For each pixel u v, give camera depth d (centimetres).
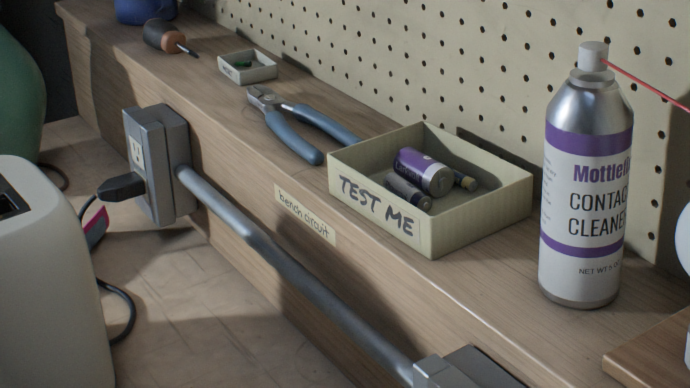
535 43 67.5
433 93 79.8
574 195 55.4
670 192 60.2
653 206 61.8
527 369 55.1
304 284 75.7
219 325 85.7
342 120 86.6
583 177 54.7
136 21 113.9
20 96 104.7
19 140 106.1
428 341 65.6
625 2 59.5
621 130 54.0
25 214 67.4
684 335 54.1
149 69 100.3
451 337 62.9
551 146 55.6
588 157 54.2
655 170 60.9
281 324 85.6
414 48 80.5
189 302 89.1
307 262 79.4
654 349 53.0
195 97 92.6
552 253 57.9
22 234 65.6
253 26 106.4
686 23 55.9
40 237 66.5
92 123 126.9
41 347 68.2
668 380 50.5
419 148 78.2
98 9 121.3
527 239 66.5
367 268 70.5
